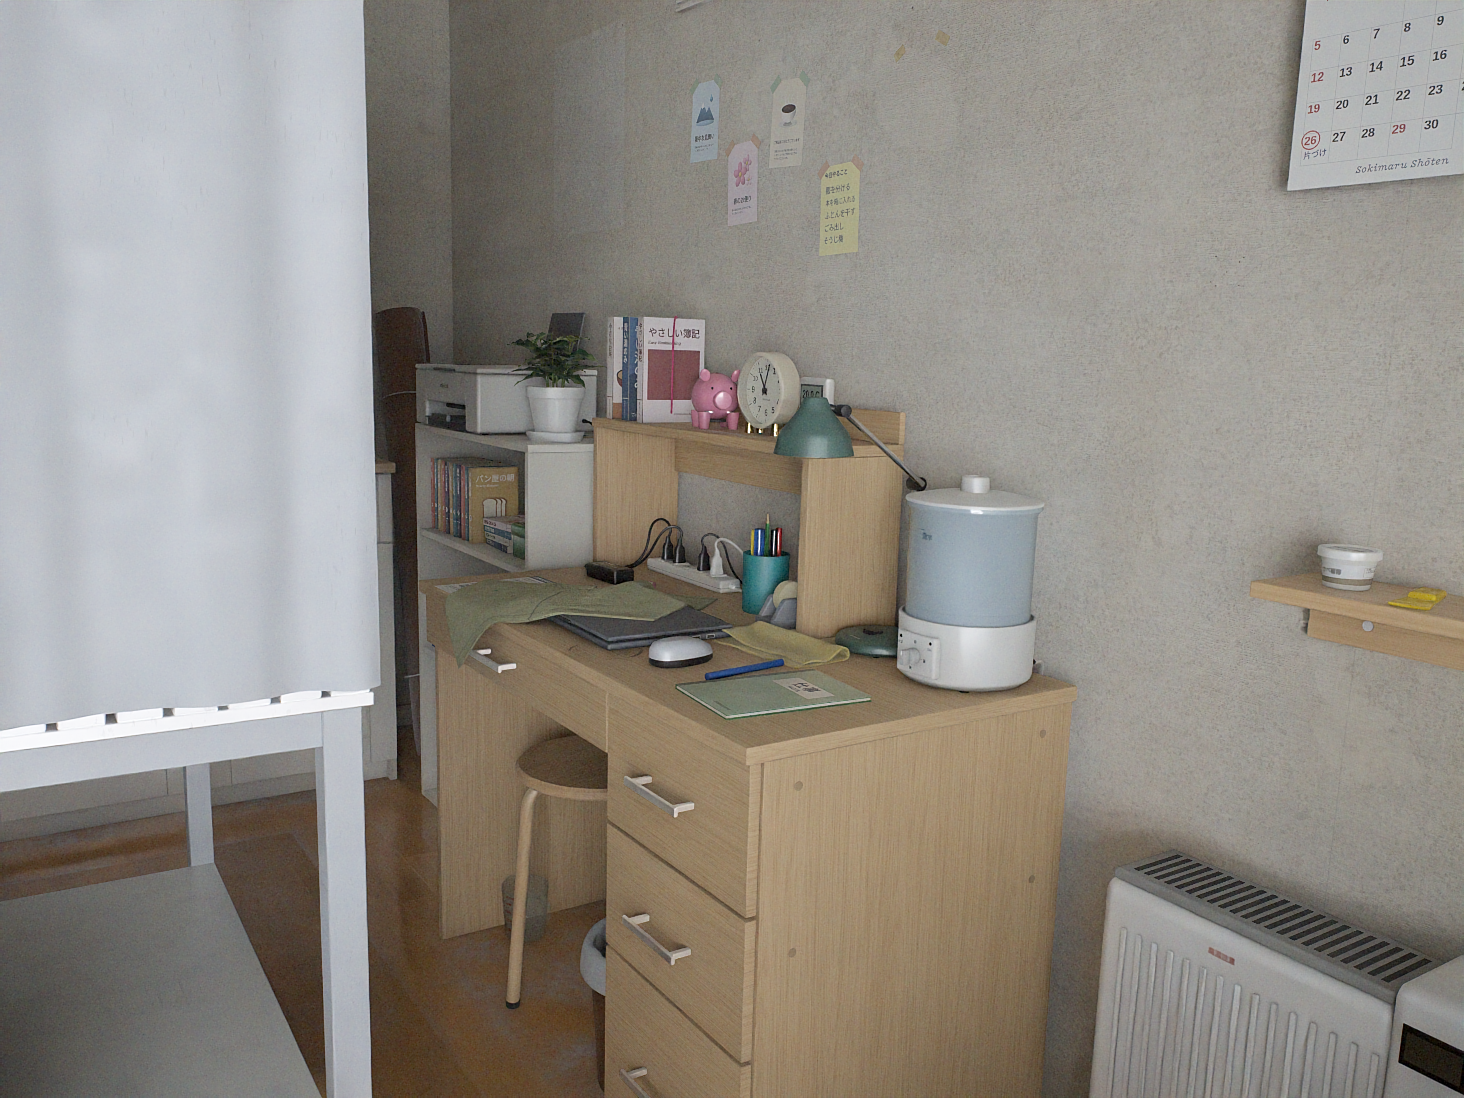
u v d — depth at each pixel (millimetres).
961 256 1825
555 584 2214
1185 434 1522
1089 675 1678
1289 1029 1220
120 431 1037
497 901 2437
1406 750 1318
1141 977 1376
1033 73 1684
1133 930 1381
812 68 2091
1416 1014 1109
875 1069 1565
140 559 1061
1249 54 1412
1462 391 1243
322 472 1123
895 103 1922
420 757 3422
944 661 1594
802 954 1463
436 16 3428
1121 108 1566
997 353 1778
